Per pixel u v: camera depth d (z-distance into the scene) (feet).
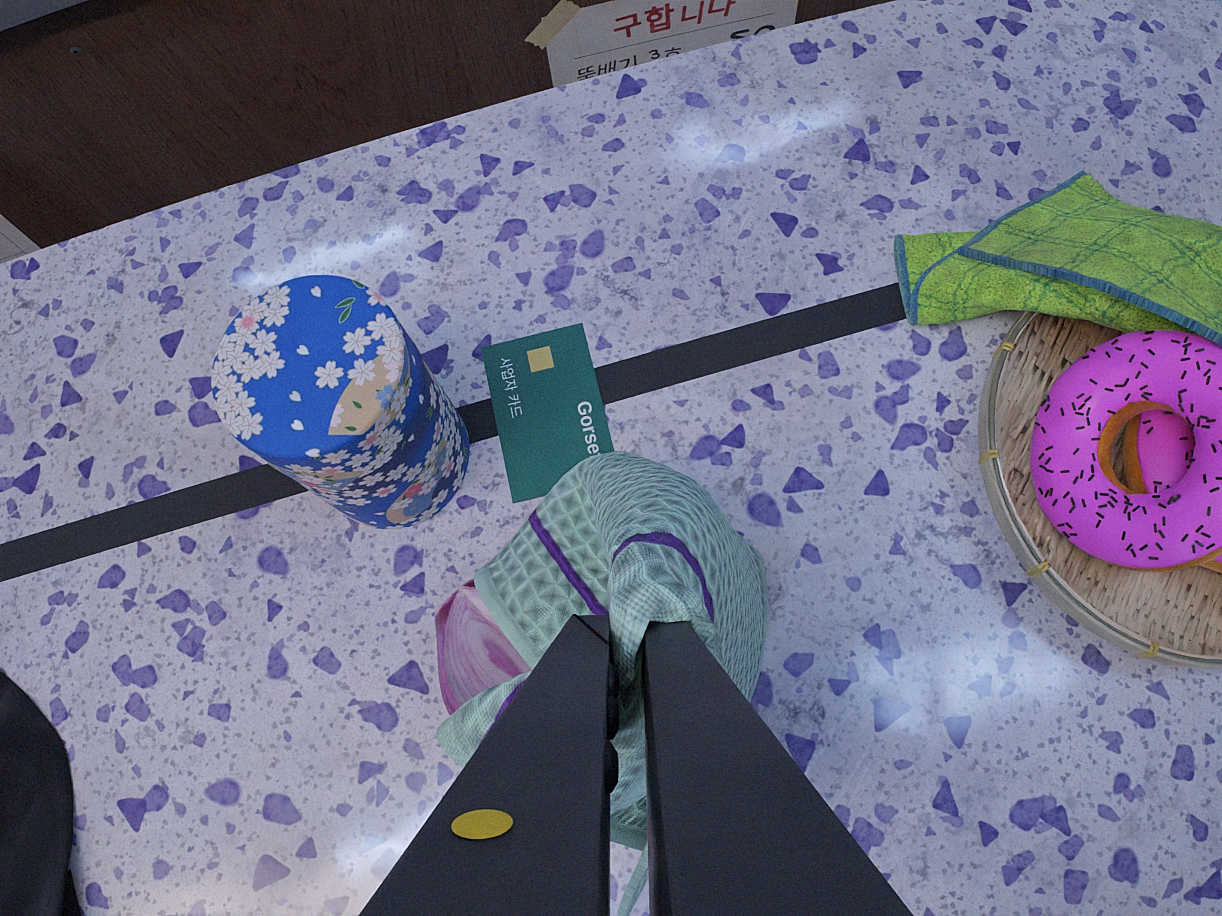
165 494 1.451
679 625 0.462
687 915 0.205
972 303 1.369
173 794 1.295
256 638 1.364
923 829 1.213
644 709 0.474
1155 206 1.501
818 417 1.418
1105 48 1.618
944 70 1.620
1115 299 1.239
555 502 1.227
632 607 0.446
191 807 1.287
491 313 1.516
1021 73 1.609
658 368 1.462
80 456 1.485
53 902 1.206
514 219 1.573
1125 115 1.566
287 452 1.044
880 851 1.208
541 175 1.600
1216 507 1.072
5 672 1.371
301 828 1.269
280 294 1.114
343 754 1.300
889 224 1.521
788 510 1.373
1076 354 1.417
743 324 1.478
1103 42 1.623
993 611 1.302
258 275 1.575
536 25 2.146
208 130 2.171
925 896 1.184
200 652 1.363
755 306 1.487
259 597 1.385
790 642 1.309
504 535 1.391
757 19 2.307
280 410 1.062
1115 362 1.205
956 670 1.279
